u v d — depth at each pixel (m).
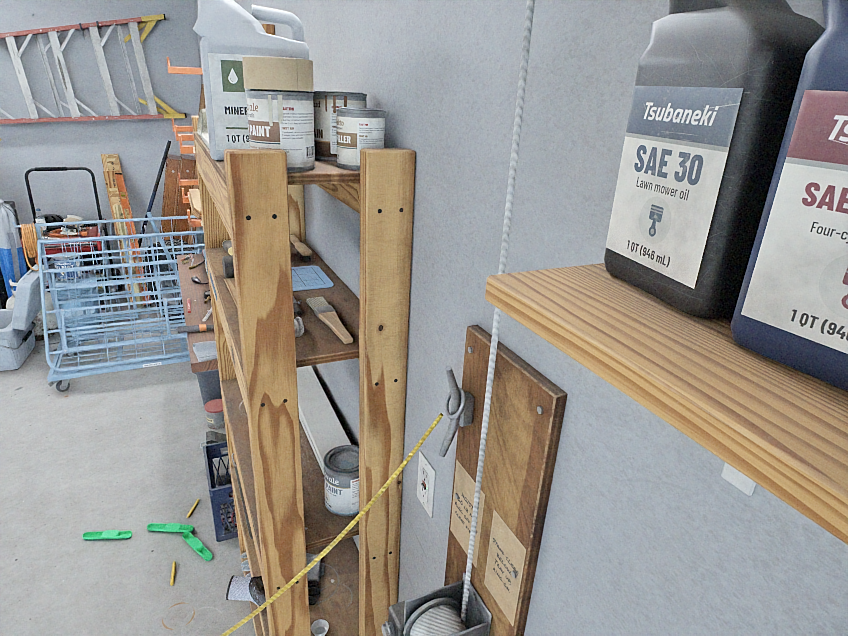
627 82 0.491
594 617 0.630
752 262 0.266
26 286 3.344
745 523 0.436
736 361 0.268
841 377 0.239
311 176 0.894
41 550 2.209
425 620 0.855
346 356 1.050
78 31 4.392
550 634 0.721
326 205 1.486
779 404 0.231
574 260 0.588
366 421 1.080
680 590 0.506
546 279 0.373
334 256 1.474
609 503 0.584
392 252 0.965
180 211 4.775
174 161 4.617
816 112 0.230
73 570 2.129
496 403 0.739
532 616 0.758
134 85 4.675
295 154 0.887
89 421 3.059
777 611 0.418
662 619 0.532
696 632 0.494
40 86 4.421
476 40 0.709
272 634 1.190
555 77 0.579
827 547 0.377
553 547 0.691
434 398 0.977
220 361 1.788
